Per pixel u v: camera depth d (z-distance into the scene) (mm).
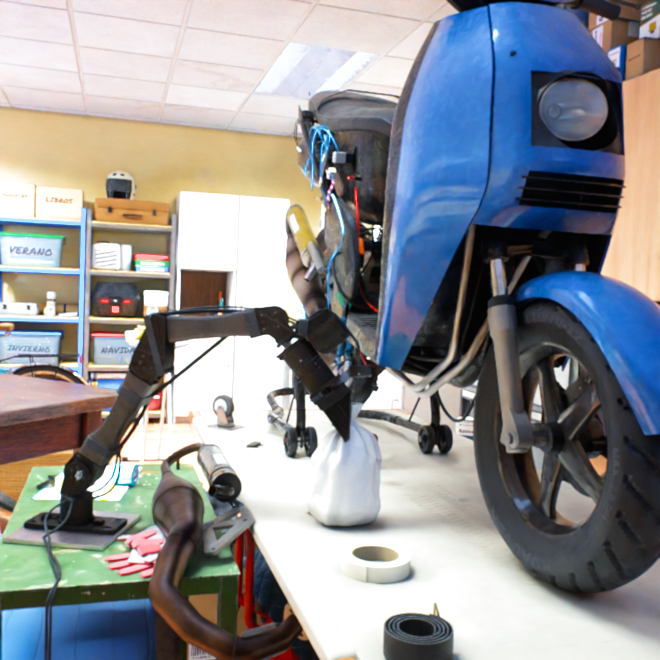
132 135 6402
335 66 4692
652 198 2392
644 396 896
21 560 1281
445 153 1185
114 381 6108
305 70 4790
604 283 1015
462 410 3685
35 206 5913
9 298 6197
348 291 1639
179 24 3993
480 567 1180
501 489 1227
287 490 1585
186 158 6548
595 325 963
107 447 1402
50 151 6218
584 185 1215
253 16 3830
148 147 6447
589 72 1091
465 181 1154
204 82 5110
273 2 3632
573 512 1510
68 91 5507
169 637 1399
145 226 6032
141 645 1508
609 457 957
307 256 2055
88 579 1211
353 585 1087
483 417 1277
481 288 1346
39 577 1211
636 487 913
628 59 2590
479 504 1540
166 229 6083
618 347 927
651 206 2396
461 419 1659
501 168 1114
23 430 2560
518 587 1105
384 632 875
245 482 1636
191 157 6560
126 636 1544
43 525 1415
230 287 6447
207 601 2198
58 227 6207
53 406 2431
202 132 6574
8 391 2648
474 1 1421
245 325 1370
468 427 3248
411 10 3661
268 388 6408
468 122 1158
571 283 1038
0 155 6107
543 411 1152
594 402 1033
